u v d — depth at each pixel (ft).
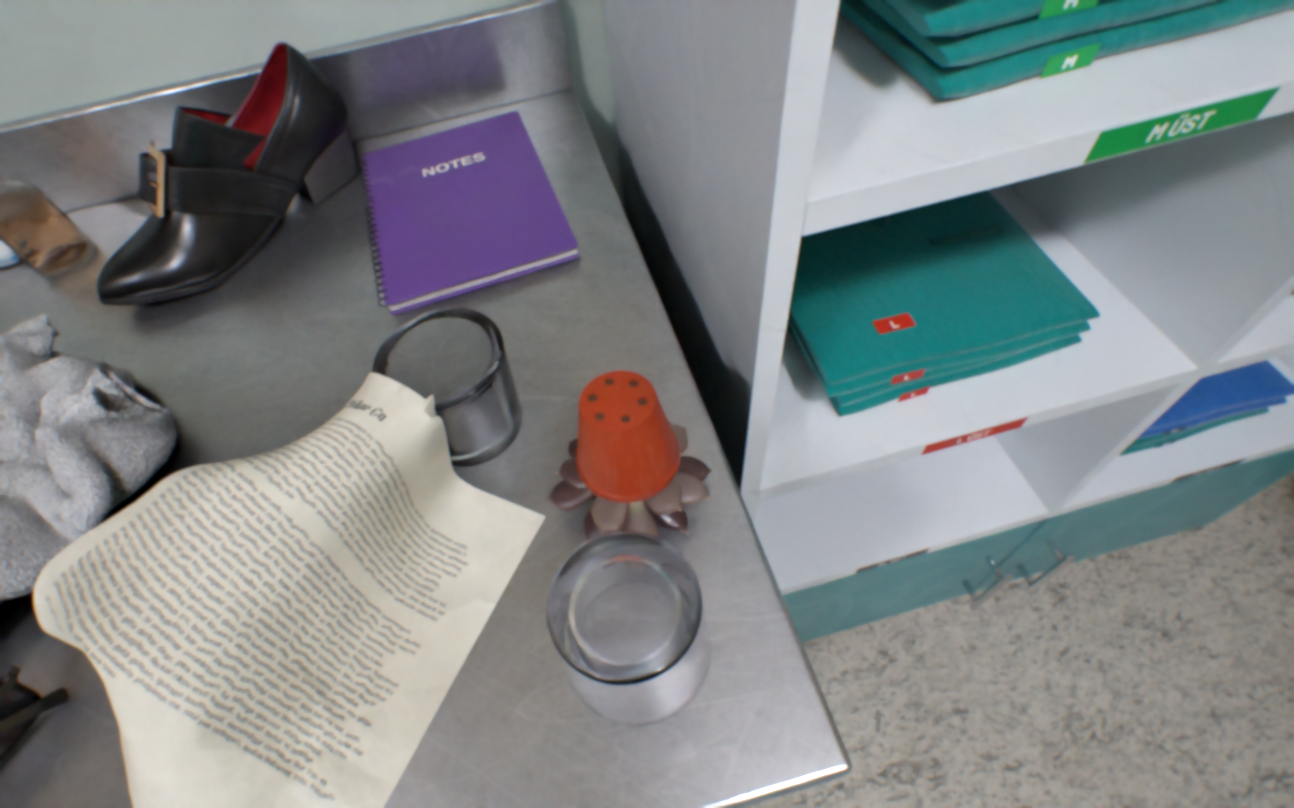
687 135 1.383
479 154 1.824
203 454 1.372
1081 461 2.463
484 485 1.253
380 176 1.818
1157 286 1.966
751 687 0.997
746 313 1.309
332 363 1.481
